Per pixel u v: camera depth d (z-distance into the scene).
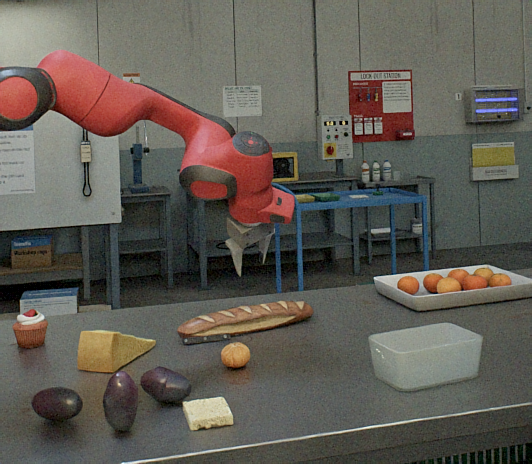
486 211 7.386
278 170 6.194
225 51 6.733
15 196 3.960
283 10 6.871
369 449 1.240
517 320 1.800
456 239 7.303
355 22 7.048
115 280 4.105
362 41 7.065
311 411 1.310
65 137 4.026
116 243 4.107
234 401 1.365
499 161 7.389
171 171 6.607
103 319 1.924
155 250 6.002
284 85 6.871
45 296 4.318
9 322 1.924
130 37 6.522
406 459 1.308
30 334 1.705
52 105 1.324
